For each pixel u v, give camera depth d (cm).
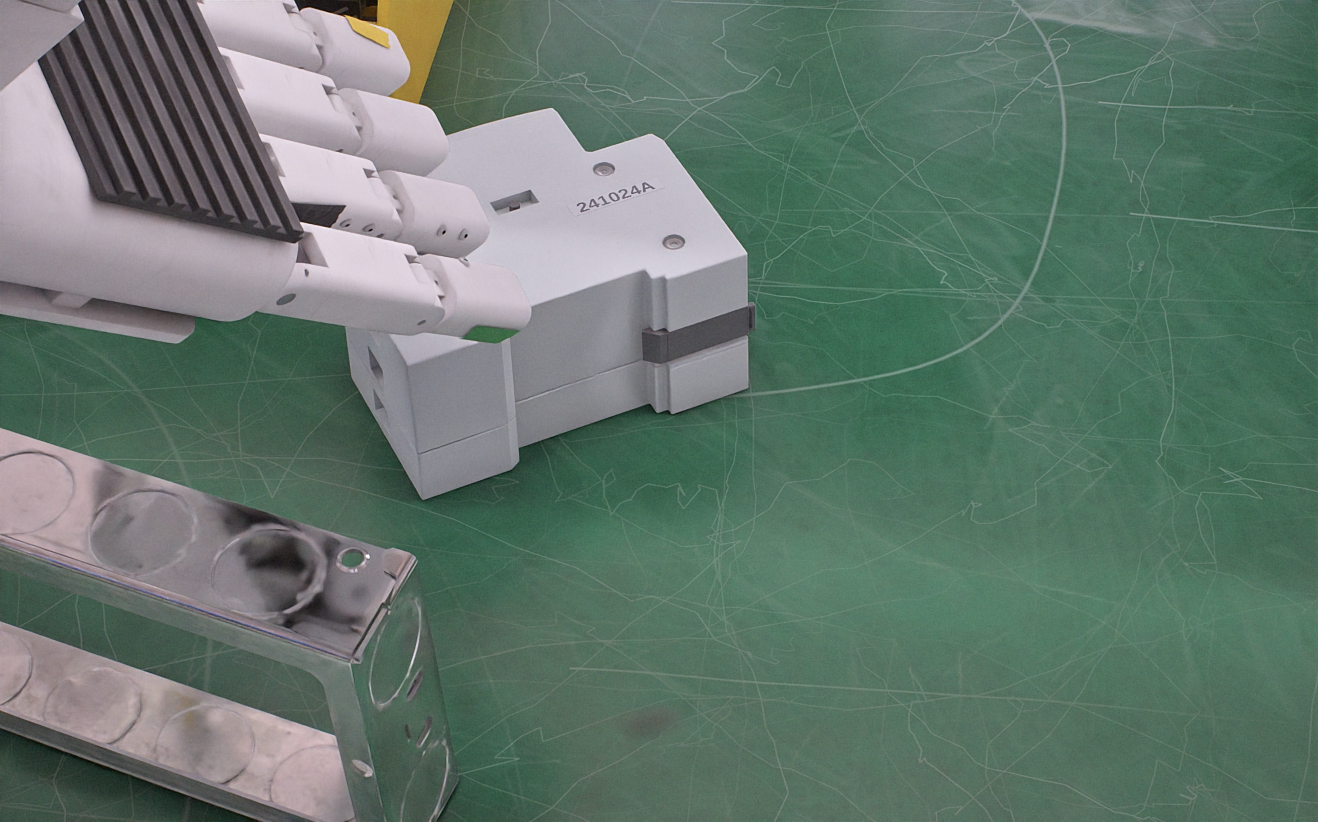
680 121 79.9
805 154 78.8
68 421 72.8
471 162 72.5
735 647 67.4
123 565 59.6
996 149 78.8
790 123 79.7
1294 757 64.8
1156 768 64.7
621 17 83.0
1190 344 73.7
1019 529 69.6
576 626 67.9
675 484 70.9
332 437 72.2
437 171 72.3
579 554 69.4
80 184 50.9
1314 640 67.1
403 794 61.9
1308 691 66.1
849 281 75.5
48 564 60.0
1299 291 74.9
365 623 58.4
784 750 65.4
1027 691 66.3
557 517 70.2
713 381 72.3
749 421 72.2
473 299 62.4
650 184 71.8
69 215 50.7
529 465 71.4
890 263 75.9
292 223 55.5
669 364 71.3
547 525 70.1
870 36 82.2
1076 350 73.6
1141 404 72.3
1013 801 64.2
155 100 53.7
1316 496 70.1
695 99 80.5
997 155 78.7
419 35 79.8
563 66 81.6
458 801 64.6
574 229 70.8
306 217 59.7
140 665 67.4
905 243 76.4
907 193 77.7
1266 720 65.5
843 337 74.1
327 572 59.2
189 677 67.1
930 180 78.0
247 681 67.0
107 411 73.0
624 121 79.9
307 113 61.0
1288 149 78.6
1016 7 82.9
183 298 54.8
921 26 82.4
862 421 72.1
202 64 56.0
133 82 53.8
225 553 59.7
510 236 70.6
